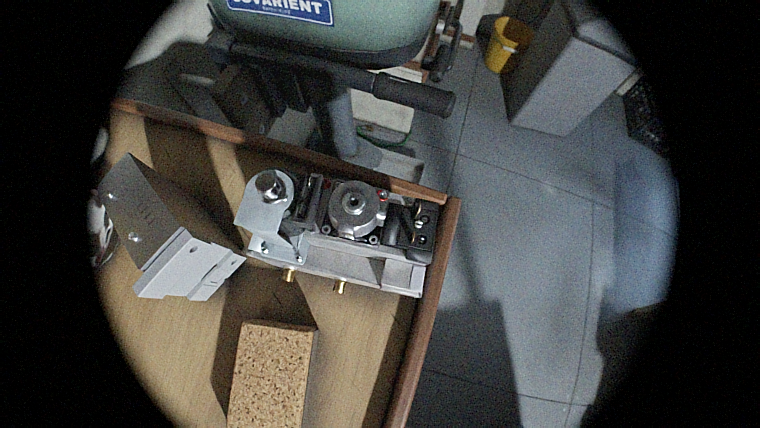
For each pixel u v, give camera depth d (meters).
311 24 0.326
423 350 0.215
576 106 1.215
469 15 1.495
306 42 0.359
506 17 1.423
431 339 1.083
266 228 0.146
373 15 0.305
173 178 0.268
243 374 0.189
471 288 1.159
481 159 1.375
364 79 0.352
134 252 0.149
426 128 1.418
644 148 1.498
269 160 0.280
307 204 0.152
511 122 1.441
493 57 1.510
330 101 0.625
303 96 0.631
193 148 0.280
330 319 0.233
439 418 0.983
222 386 0.208
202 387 0.206
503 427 0.961
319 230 0.163
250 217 0.147
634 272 1.220
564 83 1.109
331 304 0.237
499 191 1.321
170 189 0.204
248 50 0.361
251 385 0.187
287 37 0.358
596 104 1.167
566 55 0.976
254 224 0.146
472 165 1.360
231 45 0.362
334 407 0.210
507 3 1.449
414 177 1.277
